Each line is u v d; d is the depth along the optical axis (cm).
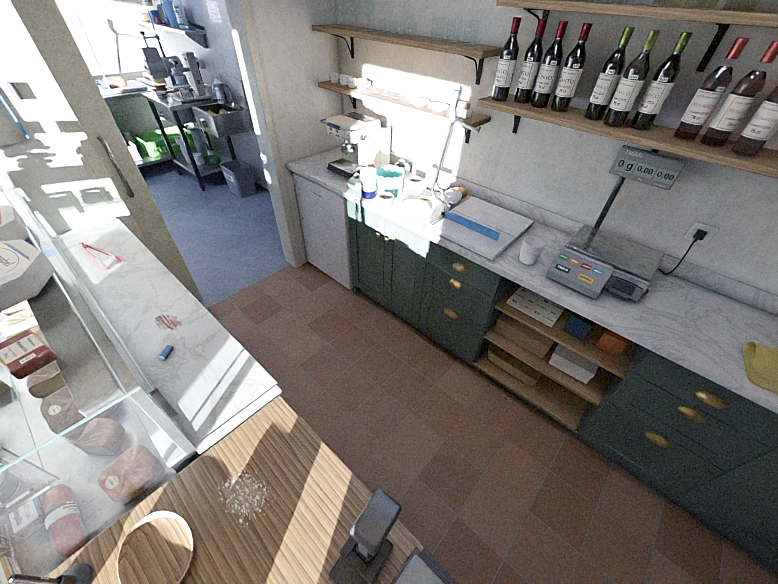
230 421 96.5
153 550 73.9
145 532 76.2
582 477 173.8
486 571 144.0
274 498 82.8
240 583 70.9
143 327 121.0
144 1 340.0
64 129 145.4
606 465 178.7
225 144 409.0
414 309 221.4
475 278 171.7
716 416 125.2
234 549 75.1
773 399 109.6
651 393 138.1
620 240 153.3
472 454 180.1
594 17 133.0
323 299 263.4
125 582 69.4
